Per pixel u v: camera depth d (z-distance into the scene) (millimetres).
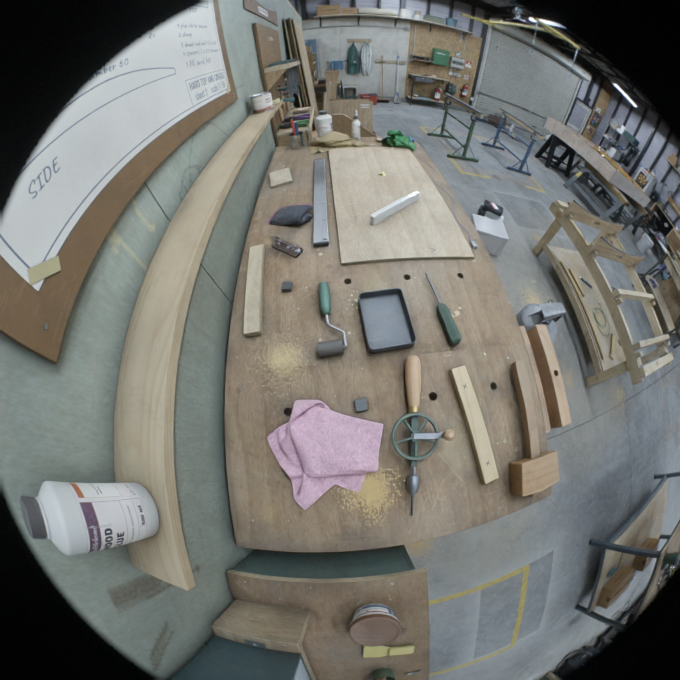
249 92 531
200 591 227
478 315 589
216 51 198
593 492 1015
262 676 96
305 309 593
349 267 639
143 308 257
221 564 329
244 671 96
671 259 932
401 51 2256
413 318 584
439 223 696
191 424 393
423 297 606
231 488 441
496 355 550
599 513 937
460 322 581
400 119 2951
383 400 515
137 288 267
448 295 609
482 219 1567
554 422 512
